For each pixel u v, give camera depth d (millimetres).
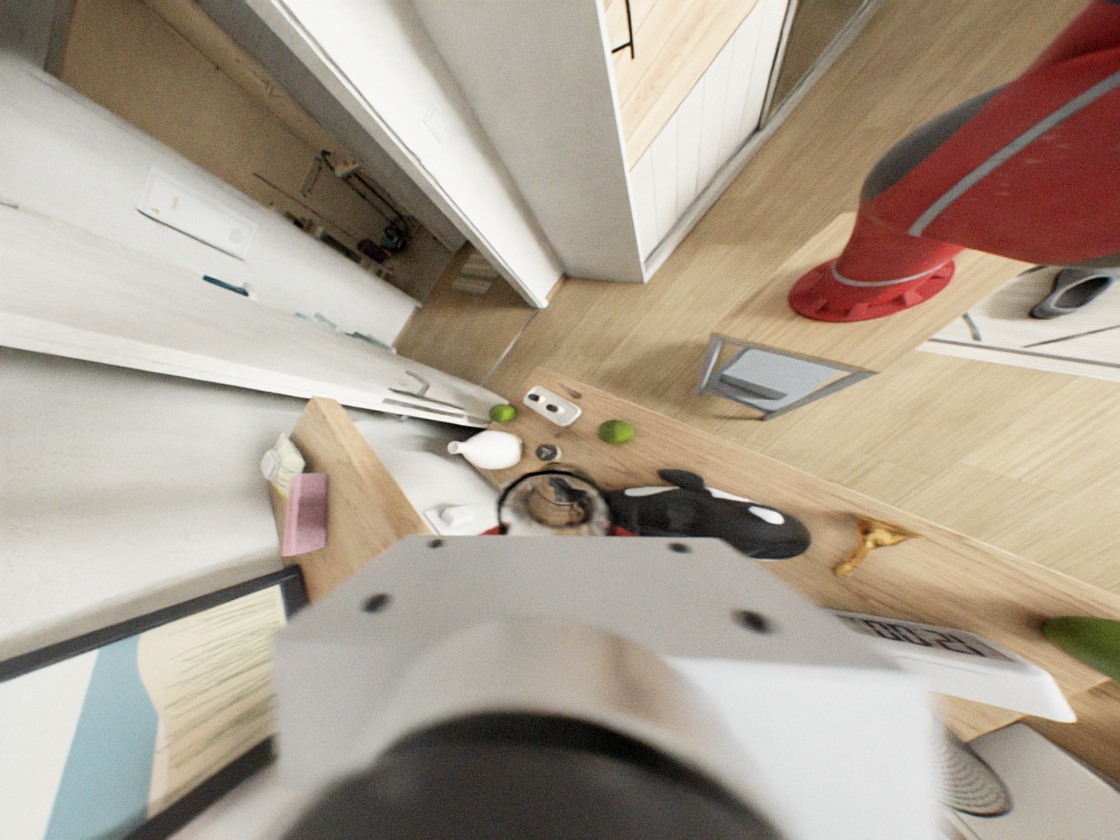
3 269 293
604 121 767
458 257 2604
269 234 1817
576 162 935
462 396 1009
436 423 1022
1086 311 713
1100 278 706
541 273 1616
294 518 219
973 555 286
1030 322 756
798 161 1167
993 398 766
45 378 360
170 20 2030
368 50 724
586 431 568
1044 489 694
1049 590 259
